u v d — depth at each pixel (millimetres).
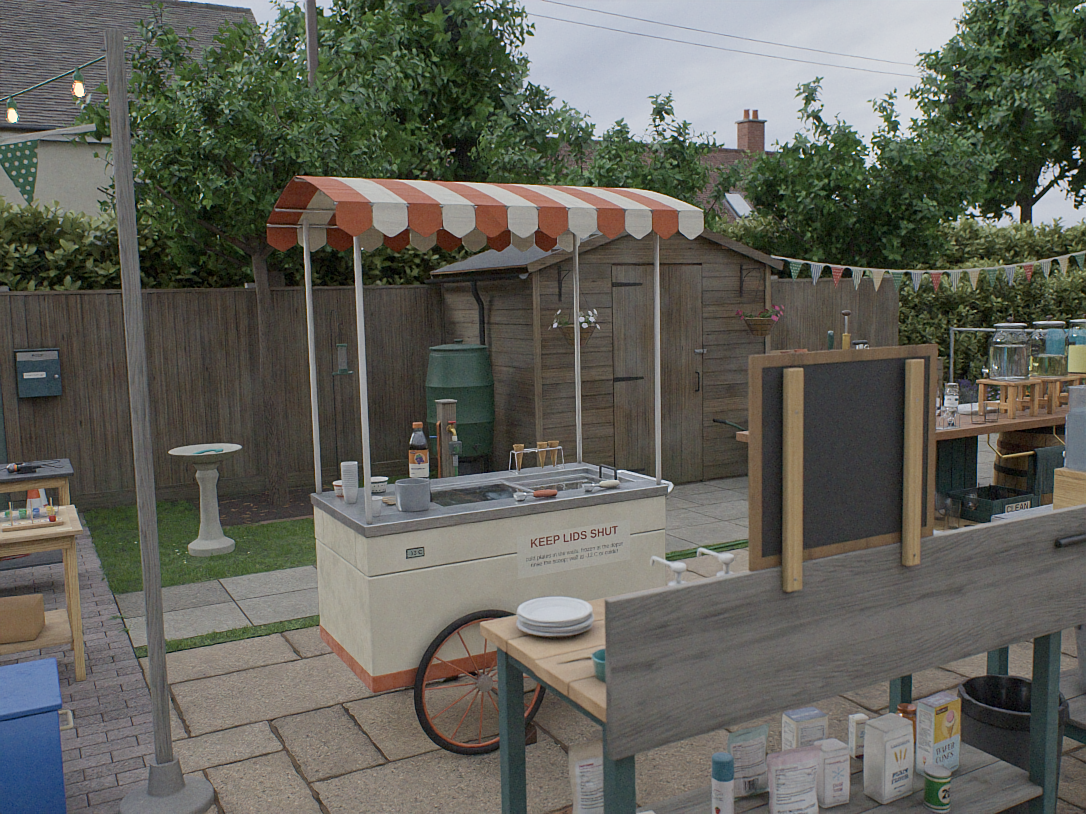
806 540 2103
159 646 3180
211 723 3899
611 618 1865
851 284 11818
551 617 2335
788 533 2038
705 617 1976
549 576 3692
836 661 2166
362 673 3478
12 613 4289
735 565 5975
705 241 8381
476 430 7773
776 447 2039
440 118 18930
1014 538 2427
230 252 13160
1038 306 13732
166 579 5954
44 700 3053
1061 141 23888
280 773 3469
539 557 3663
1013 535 2424
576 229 3465
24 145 2944
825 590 2131
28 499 6983
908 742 2607
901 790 2612
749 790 2644
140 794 3234
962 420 5145
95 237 13628
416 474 4013
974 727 2984
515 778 2420
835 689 2172
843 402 2120
